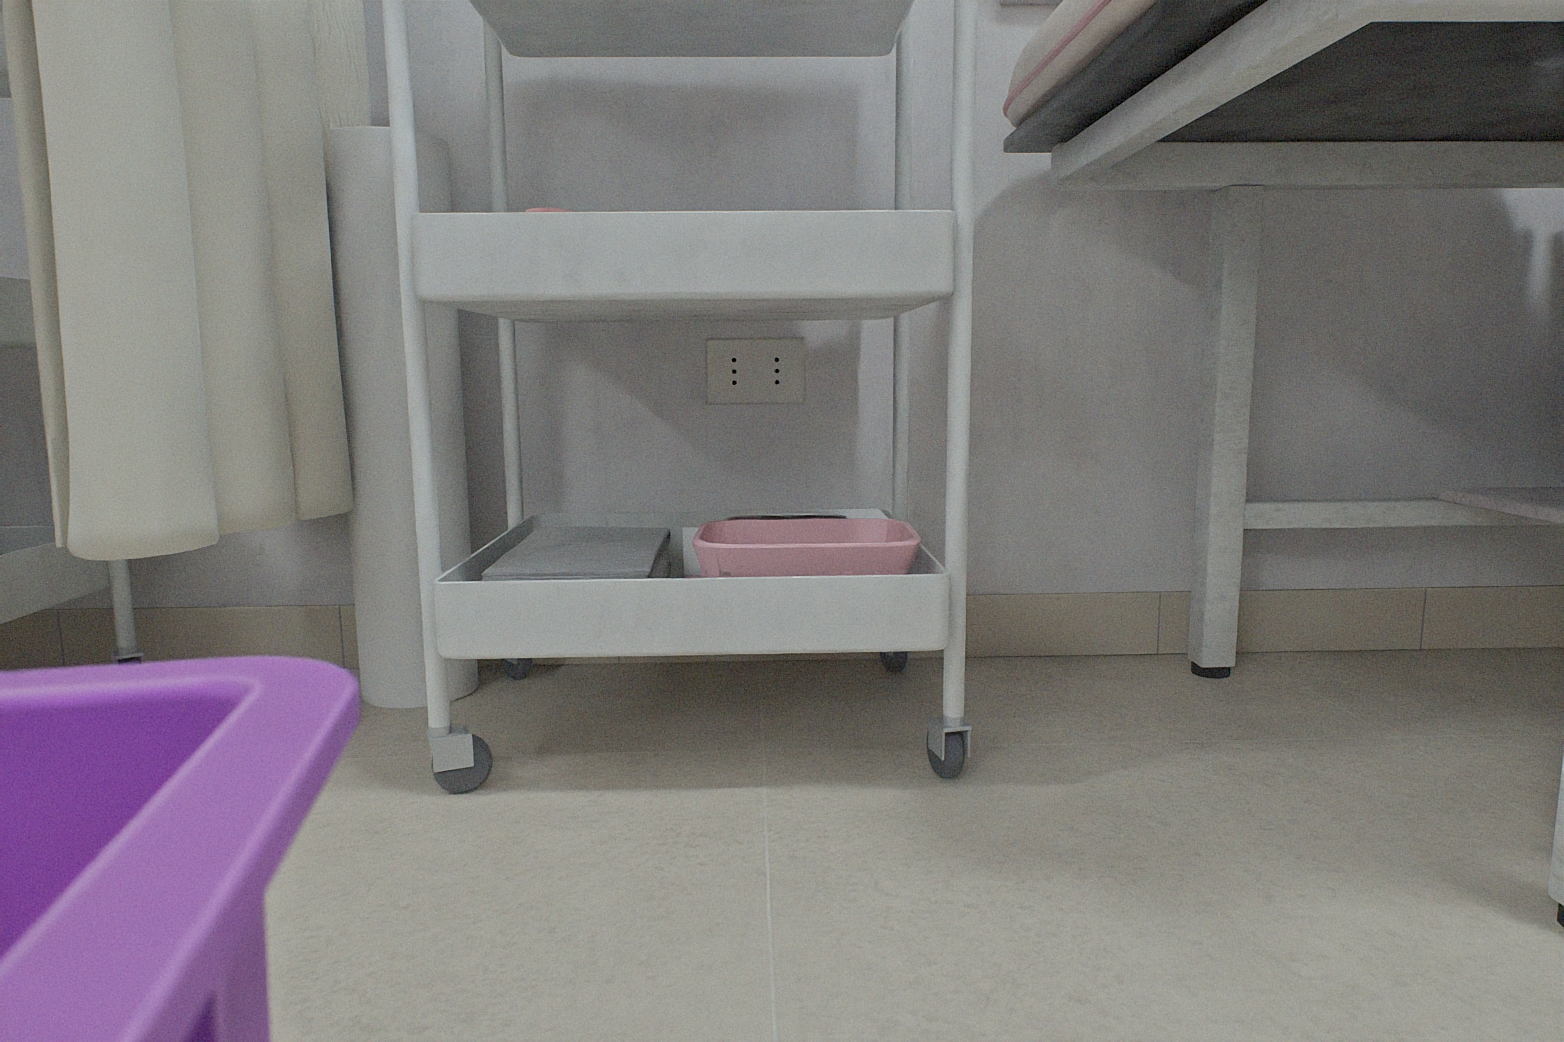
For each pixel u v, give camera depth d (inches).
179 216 31.24
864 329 46.78
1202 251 46.69
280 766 7.10
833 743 37.95
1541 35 28.73
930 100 45.33
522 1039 21.33
